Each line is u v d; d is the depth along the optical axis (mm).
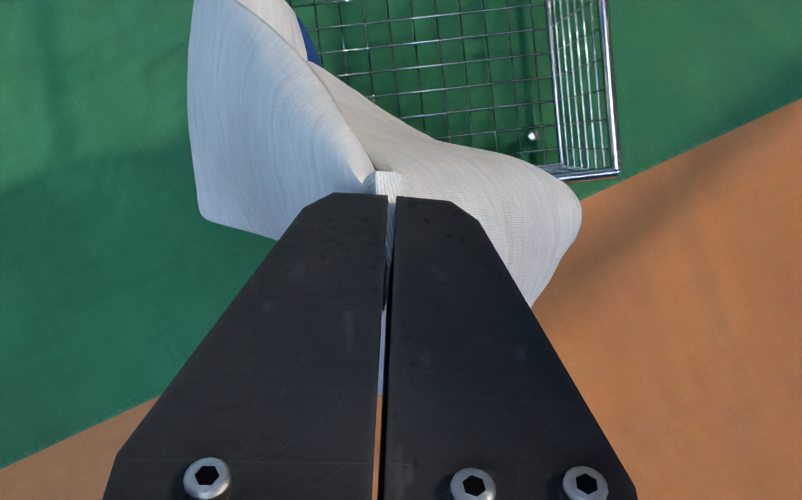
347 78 385
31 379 409
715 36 401
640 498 428
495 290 138
